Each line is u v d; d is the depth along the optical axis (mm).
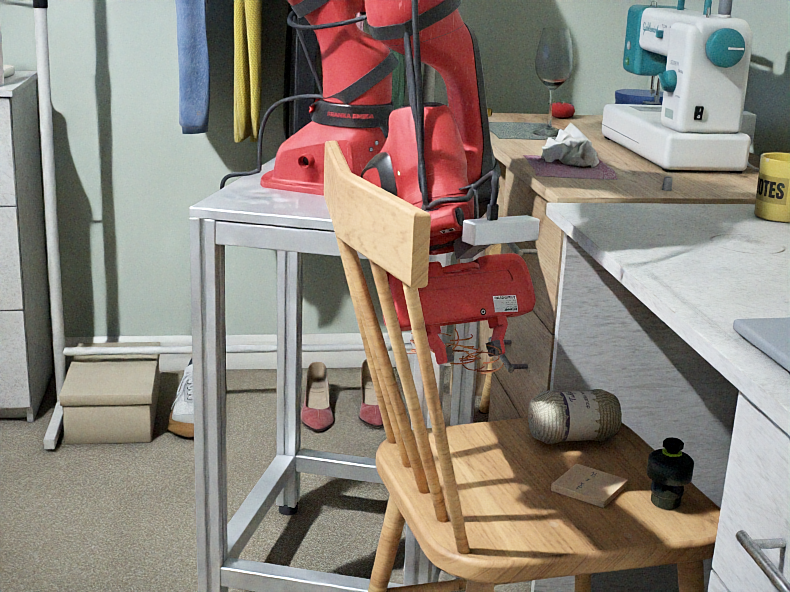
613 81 2891
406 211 1099
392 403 1366
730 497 1150
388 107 1727
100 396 2481
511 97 2867
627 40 2291
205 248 1631
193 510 2250
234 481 2376
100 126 2745
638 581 1994
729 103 2014
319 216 1592
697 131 2025
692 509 1399
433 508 1379
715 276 1403
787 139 2168
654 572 1992
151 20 2681
